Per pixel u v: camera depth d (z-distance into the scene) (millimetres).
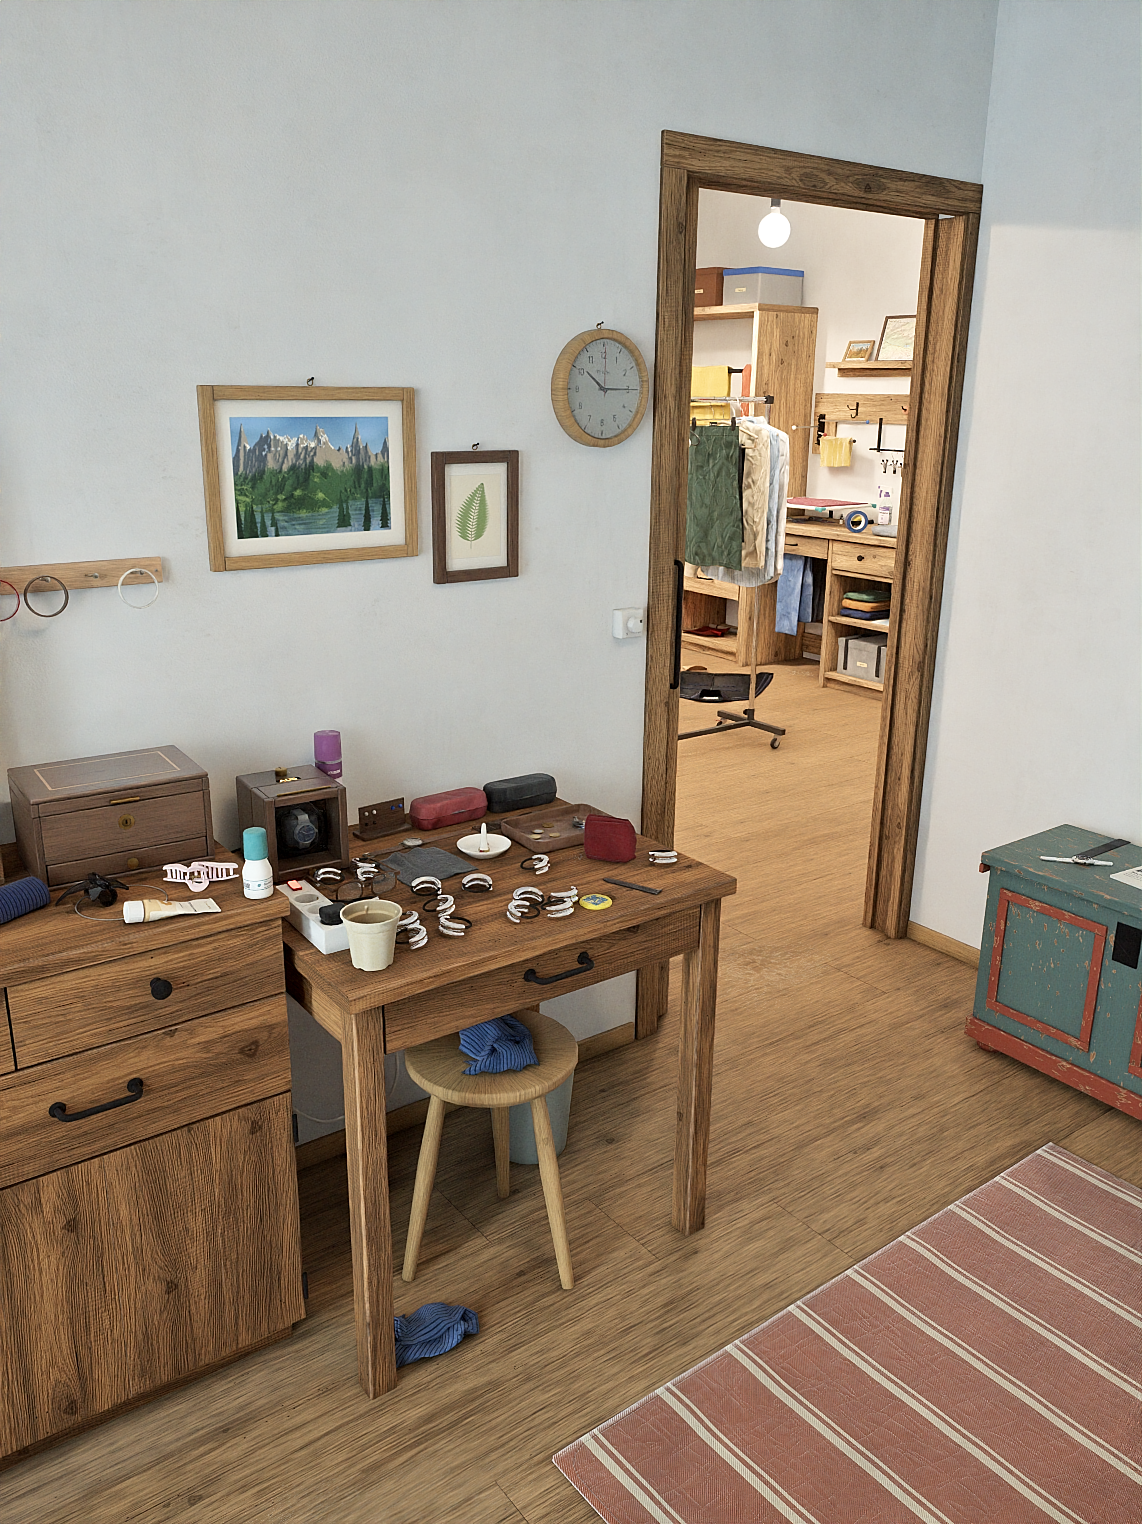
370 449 2309
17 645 2026
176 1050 1829
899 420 6809
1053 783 3282
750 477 5300
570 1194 2547
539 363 2496
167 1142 1858
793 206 7185
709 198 7711
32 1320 1796
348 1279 2297
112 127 1923
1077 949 2846
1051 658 3224
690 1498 1845
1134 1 2778
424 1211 2258
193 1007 1828
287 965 2036
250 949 1862
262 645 2285
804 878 4213
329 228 2169
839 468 7237
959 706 3483
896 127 2932
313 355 2208
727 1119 2816
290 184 2109
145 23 1915
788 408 7211
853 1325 2190
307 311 2182
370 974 1843
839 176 2842
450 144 2266
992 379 3226
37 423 1962
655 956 2175
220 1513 1818
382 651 2441
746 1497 1849
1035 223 3057
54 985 1692
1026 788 3352
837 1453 1927
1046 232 3038
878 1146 2722
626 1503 1831
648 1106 2863
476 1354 2123
